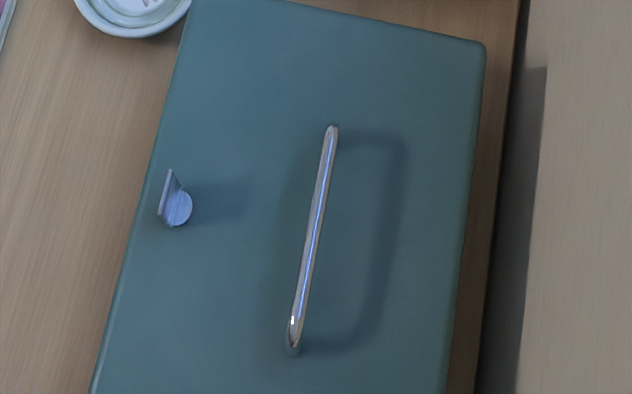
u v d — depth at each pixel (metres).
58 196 0.417
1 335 0.393
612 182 0.265
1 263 0.405
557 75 0.368
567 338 0.284
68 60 0.442
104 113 0.432
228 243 0.325
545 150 0.366
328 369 0.309
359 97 0.346
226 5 0.361
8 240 0.409
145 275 0.321
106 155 0.424
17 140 0.427
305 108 0.344
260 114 0.343
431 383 0.307
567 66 0.353
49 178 0.420
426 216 0.328
